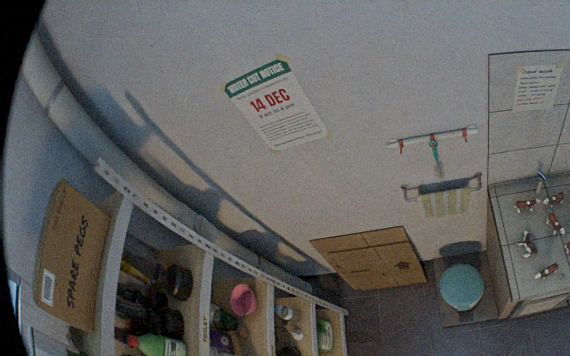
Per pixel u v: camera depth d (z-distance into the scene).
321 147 0.851
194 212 0.887
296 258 1.572
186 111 0.566
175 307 0.601
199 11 0.365
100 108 0.368
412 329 1.739
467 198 1.127
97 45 0.226
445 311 1.691
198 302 0.614
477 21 0.589
